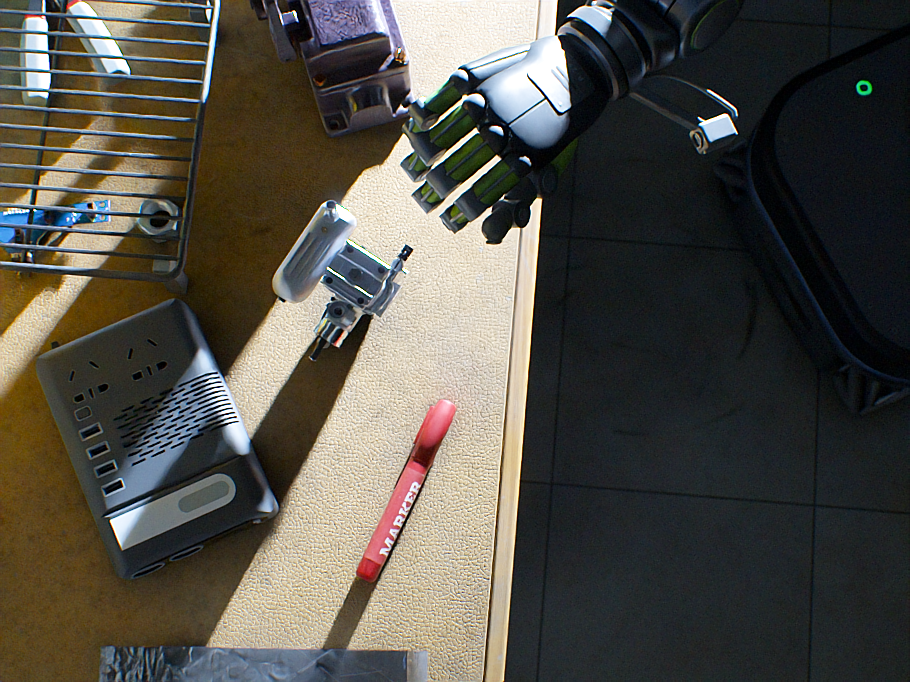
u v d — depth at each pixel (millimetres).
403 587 1003
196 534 984
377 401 1033
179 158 1012
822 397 1890
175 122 1084
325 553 1009
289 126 1082
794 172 1702
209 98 1088
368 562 993
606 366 1904
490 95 916
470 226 1062
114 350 1014
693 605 1832
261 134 1081
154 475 993
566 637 1826
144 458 997
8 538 1015
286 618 1000
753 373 1899
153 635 999
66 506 1020
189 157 1077
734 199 1887
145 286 1055
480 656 992
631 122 1981
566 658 1820
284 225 1064
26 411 1036
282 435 1029
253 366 1040
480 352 1040
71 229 1001
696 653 1819
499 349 1040
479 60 934
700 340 1910
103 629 1000
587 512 1861
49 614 1003
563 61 946
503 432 1029
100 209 1061
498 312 1046
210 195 1070
